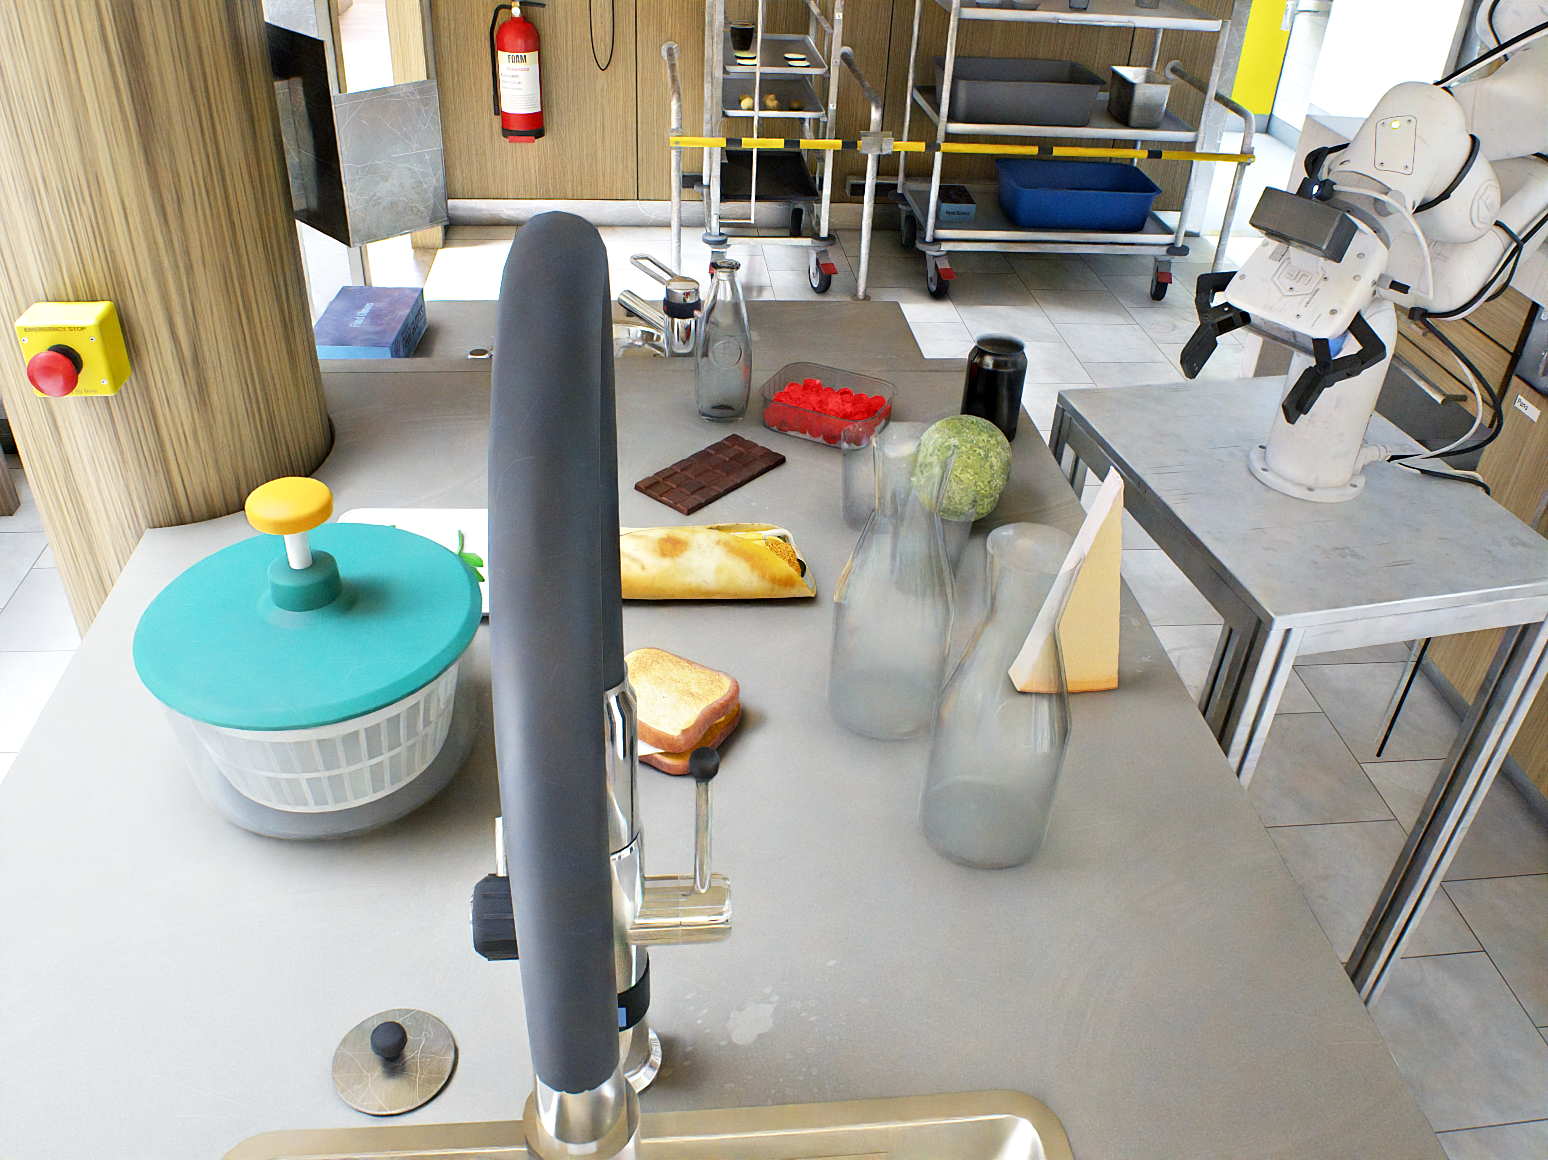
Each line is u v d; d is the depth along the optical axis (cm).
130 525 118.6
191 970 76.9
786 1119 70.7
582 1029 35.8
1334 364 96.5
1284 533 125.1
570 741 30.1
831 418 138.4
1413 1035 182.1
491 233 450.8
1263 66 618.0
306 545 83.1
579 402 30.7
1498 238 111.7
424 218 126.9
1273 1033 77.0
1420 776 230.5
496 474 30.0
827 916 83.5
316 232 288.9
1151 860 89.0
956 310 410.0
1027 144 460.8
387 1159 67.9
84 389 105.0
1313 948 82.8
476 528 119.9
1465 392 232.1
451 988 77.1
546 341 30.9
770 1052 74.5
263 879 83.4
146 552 115.0
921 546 122.4
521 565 29.3
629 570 109.5
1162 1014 78.0
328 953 78.7
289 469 125.6
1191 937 83.3
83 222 102.0
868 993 78.4
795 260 441.5
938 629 111.1
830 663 106.3
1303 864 210.6
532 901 32.6
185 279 108.4
